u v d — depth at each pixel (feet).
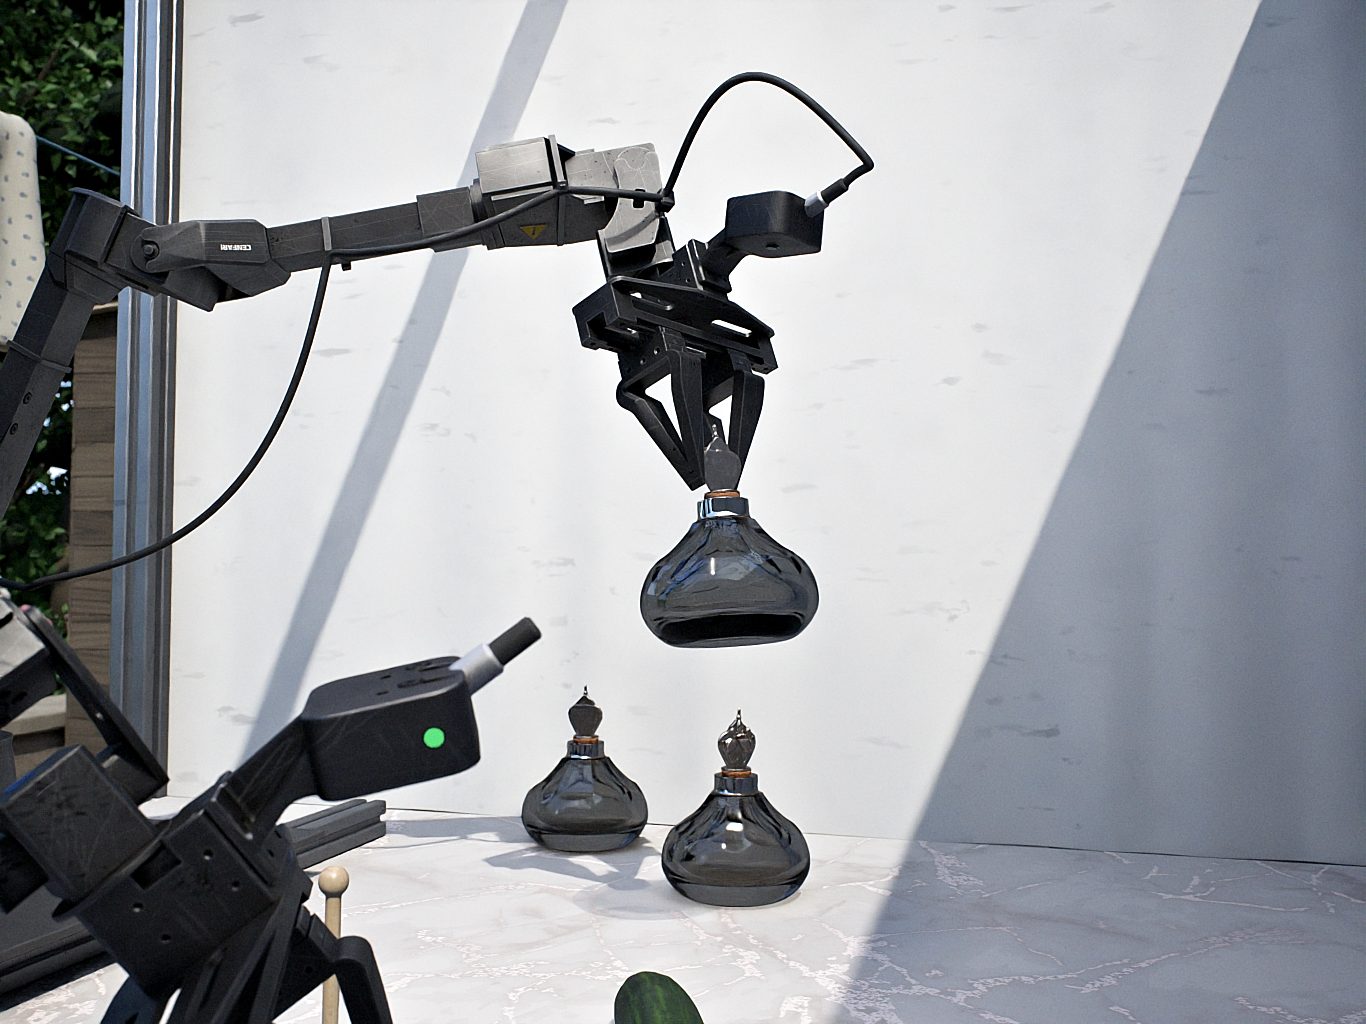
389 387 4.185
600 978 2.460
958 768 3.697
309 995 2.351
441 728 1.231
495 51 4.121
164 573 4.291
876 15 3.831
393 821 3.924
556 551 4.031
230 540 4.311
